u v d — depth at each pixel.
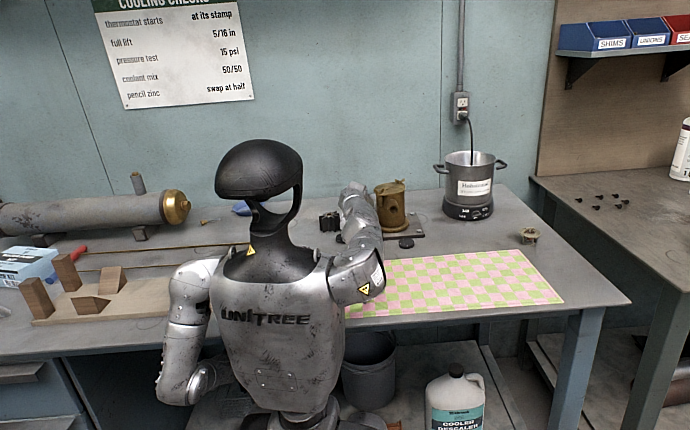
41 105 1.295
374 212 0.823
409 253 1.042
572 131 1.367
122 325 0.855
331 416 0.760
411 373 1.560
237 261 0.604
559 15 1.214
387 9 1.211
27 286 0.834
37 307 0.857
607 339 1.644
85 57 1.240
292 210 0.619
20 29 1.203
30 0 1.172
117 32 1.210
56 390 0.899
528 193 1.481
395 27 1.233
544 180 1.394
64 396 0.908
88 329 0.851
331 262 0.624
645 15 1.222
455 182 1.164
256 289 0.580
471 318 0.852
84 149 1.359
